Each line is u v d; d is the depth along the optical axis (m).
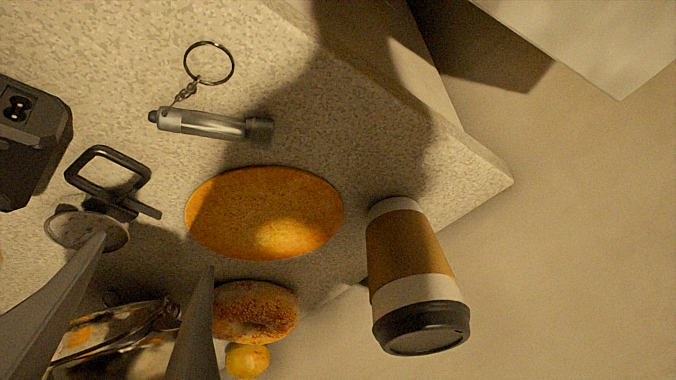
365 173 0.308
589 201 0.302
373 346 0.406
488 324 0.327
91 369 0.316
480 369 0.320
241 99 0.245
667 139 0.279
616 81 0.253
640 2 0.214
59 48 0.208
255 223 0.332
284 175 0.294
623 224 0.281
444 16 0.498
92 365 0.317
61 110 0.223
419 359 0.362
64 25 0.200
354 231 0.364
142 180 0.270
